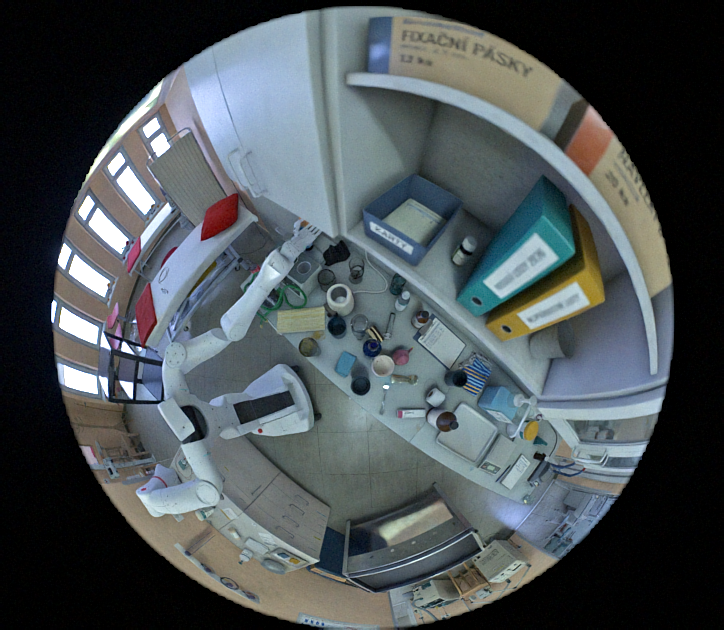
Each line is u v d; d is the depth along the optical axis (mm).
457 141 271
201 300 1735
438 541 604
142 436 1194
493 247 289
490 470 667
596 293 101
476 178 321
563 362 265
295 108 136
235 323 606
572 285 130
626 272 107
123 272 1519
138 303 1200
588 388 158
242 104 141
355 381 825
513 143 185
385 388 825
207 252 1399
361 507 1299
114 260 1198
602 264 177
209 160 1300
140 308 1187
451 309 335
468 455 720
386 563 528
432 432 767
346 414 1600
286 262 671
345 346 879
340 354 869
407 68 67
